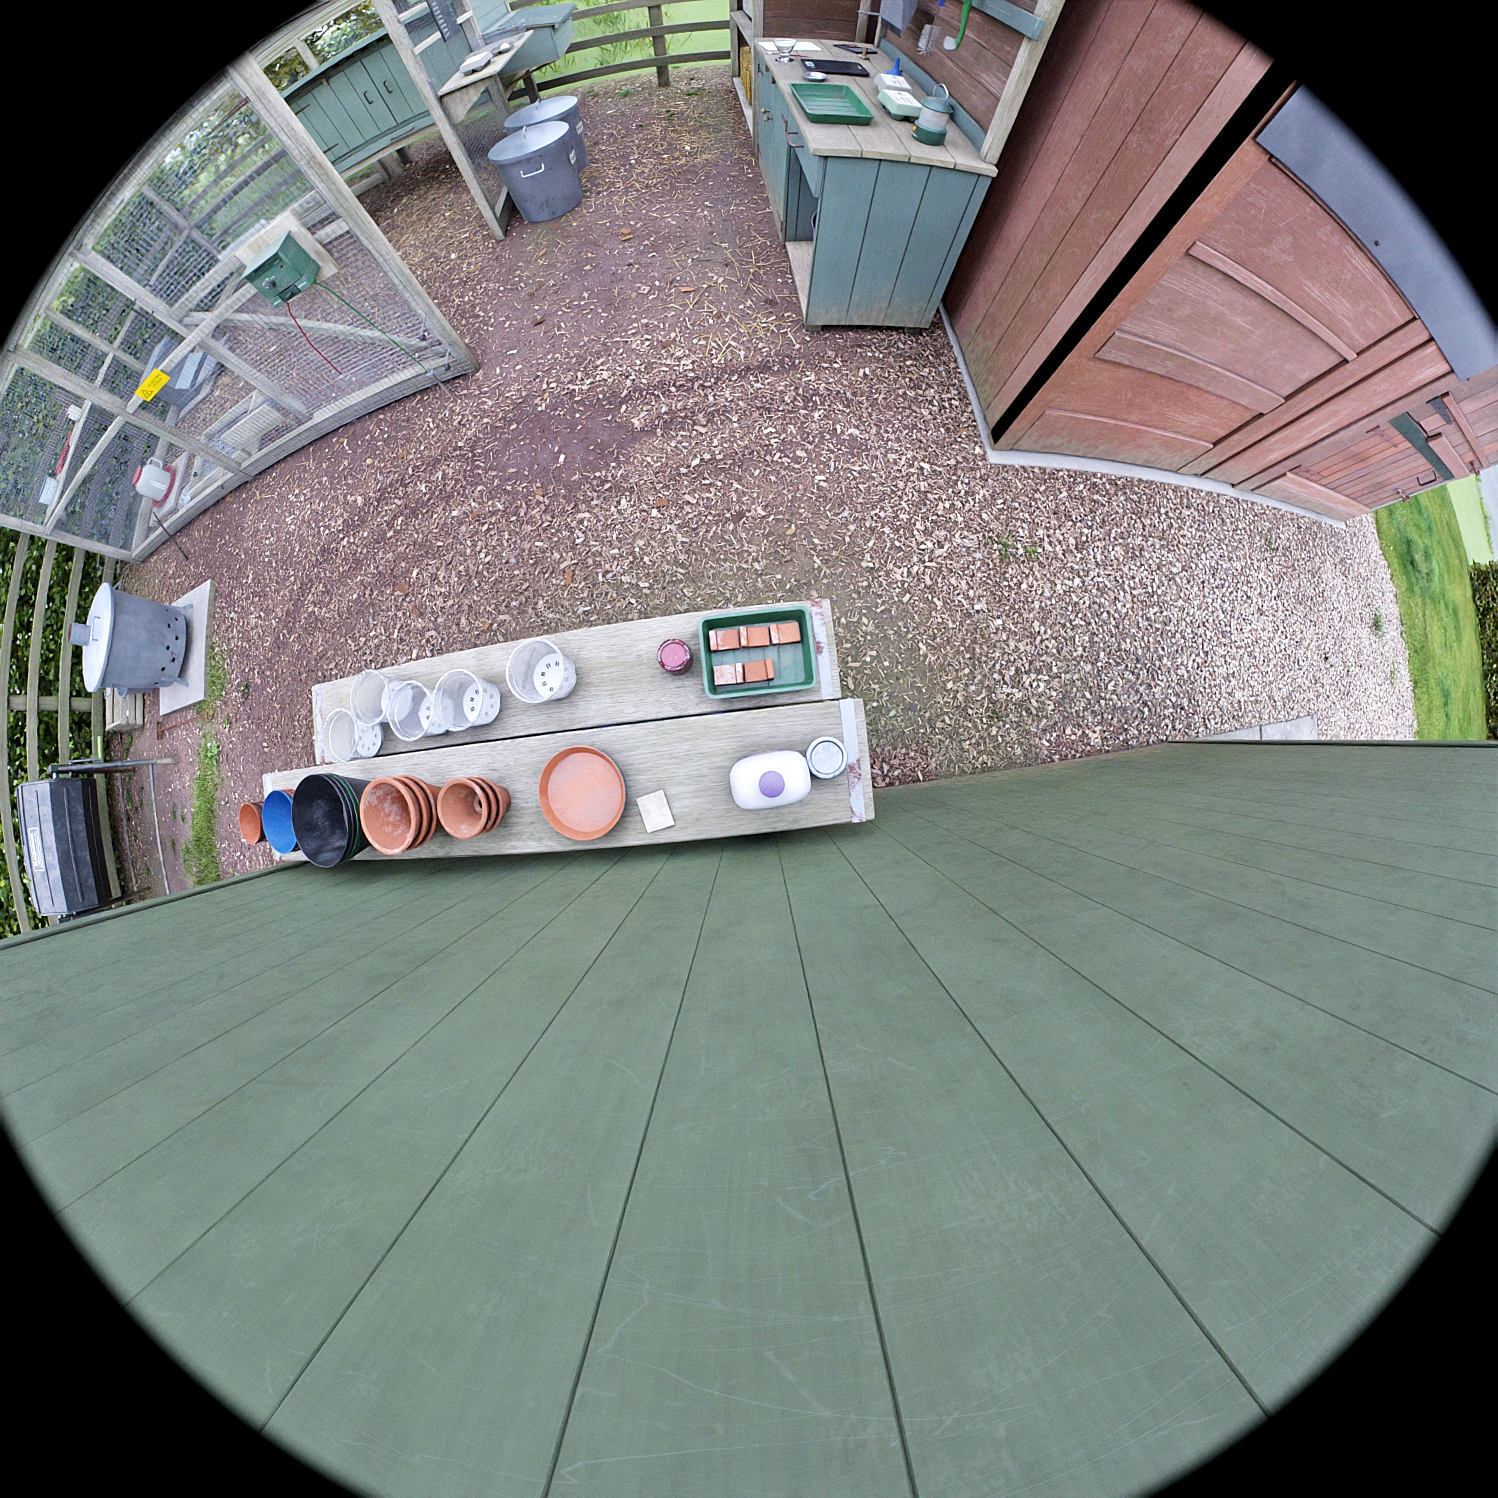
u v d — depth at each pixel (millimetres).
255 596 1613
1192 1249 73
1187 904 356
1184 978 253
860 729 913
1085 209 658
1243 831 483
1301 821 435
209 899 615
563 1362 77
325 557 1606
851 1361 81
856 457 1607
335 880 839
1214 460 1400
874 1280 116
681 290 1603
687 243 1610
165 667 1380
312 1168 139
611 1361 82
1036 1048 241
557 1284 115
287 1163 134
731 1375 79
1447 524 1591
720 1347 91
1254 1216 68
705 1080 268
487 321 1609
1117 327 843
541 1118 227
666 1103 246
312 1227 101
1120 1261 87
